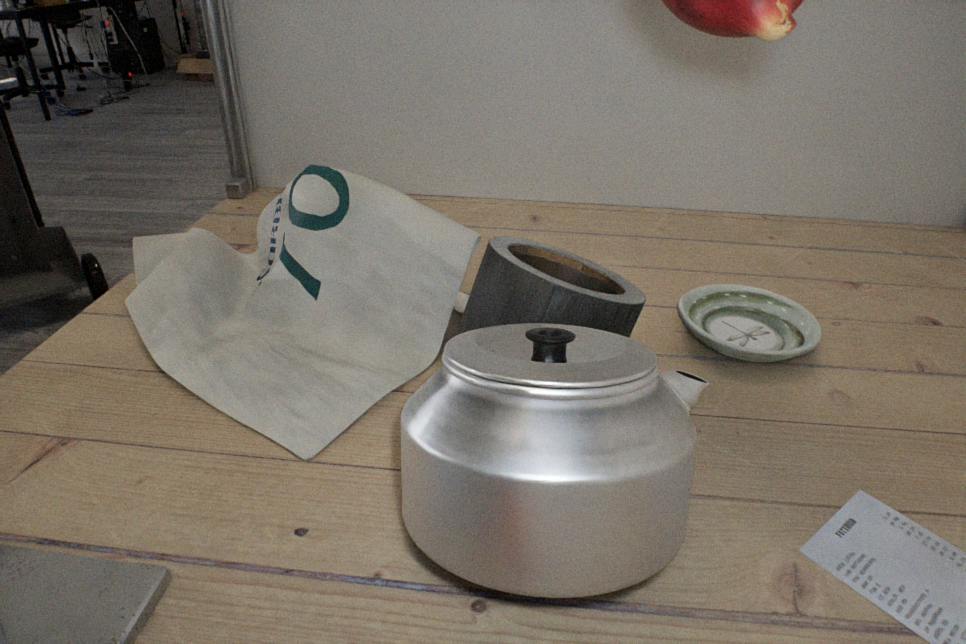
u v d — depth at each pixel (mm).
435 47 612
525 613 262
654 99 616
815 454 347
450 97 636
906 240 614
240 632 251
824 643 251
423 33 606
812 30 568
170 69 6273
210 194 3136
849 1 552
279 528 298
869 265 561
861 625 257
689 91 608
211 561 280
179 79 5801
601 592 227
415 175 683
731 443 355
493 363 238
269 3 606
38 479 320
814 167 633
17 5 4158
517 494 216
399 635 252
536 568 222
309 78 640
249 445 346
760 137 623
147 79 5383
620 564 226
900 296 511
